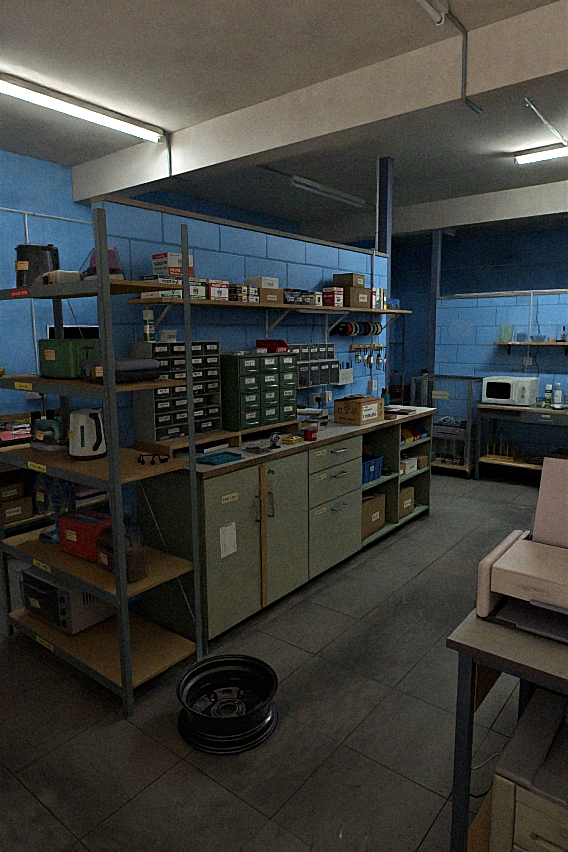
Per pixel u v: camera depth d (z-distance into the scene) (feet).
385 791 5.970
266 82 10.150
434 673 8.017
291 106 10.590
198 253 9.711
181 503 8.431
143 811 5.747
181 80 10.041
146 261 8.877
